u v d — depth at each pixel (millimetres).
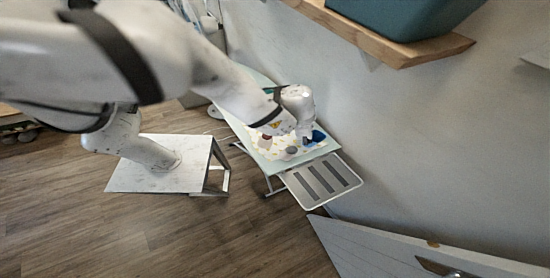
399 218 694
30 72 115
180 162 625
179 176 600
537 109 278
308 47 620
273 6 660
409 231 685
